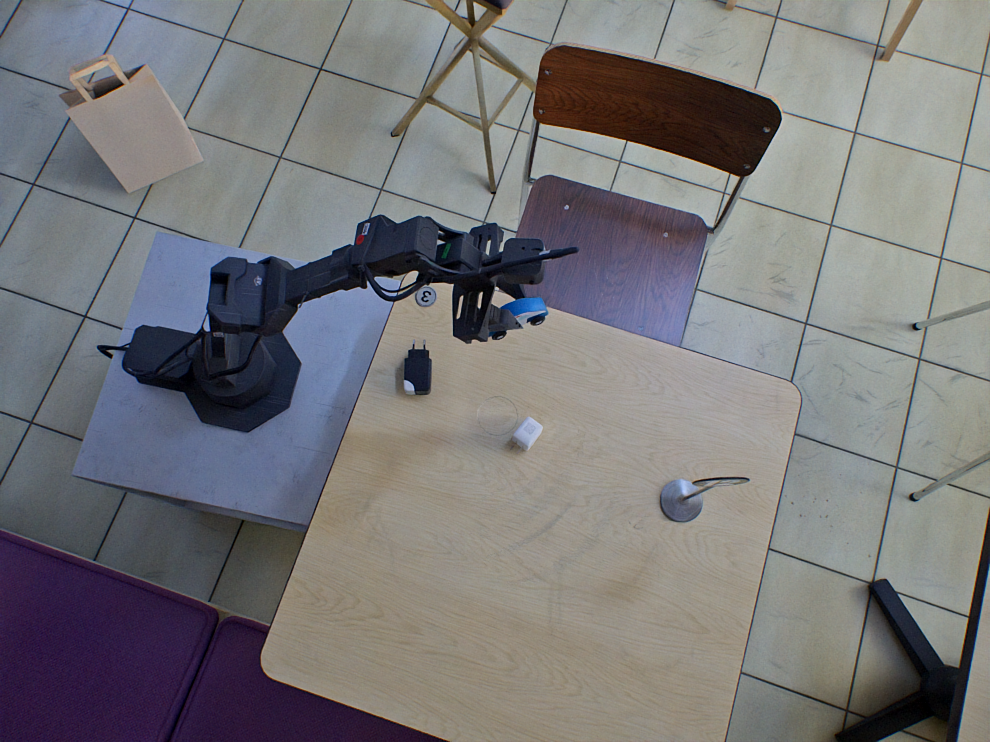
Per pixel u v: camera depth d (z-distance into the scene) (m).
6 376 2.112
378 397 1.345
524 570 1.273
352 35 2.393
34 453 2.059
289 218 2.236
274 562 1.993
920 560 2.008
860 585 1.991
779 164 2.293
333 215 2.240
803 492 2.049
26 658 1.509
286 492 1.442
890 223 2.247
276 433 1.470
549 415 1.339
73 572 1.549
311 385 1.495
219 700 1.490
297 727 1.466
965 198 2.269
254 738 1.463
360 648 1.241
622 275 1.719
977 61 2.385
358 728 1.472
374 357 1.363
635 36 2.400
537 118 1.592
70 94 1.987
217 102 2.330
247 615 1.960
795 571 1.998
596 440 1.329
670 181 2.276
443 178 2.273
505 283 1.070
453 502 1.300
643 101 1.497
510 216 2.244
